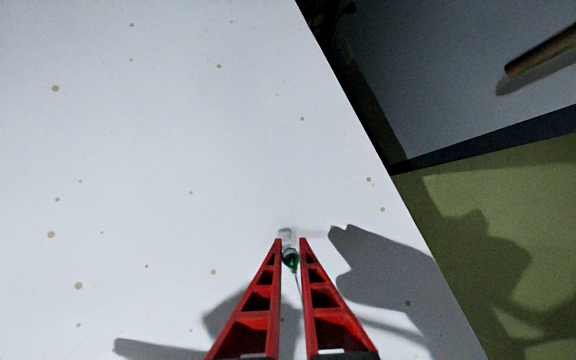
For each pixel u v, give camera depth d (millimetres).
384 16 591
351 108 207
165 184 183
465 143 546
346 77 896
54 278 168
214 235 183
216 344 65
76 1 189
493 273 1105
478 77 453
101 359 166
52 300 167
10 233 168
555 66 346
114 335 169
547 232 1159
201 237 182
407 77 617
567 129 365
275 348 65
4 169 171
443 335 196
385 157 910
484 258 1108
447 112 555
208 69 196
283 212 191
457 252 1096
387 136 831
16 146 174
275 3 209
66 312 167
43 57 182
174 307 175
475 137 519
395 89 680
